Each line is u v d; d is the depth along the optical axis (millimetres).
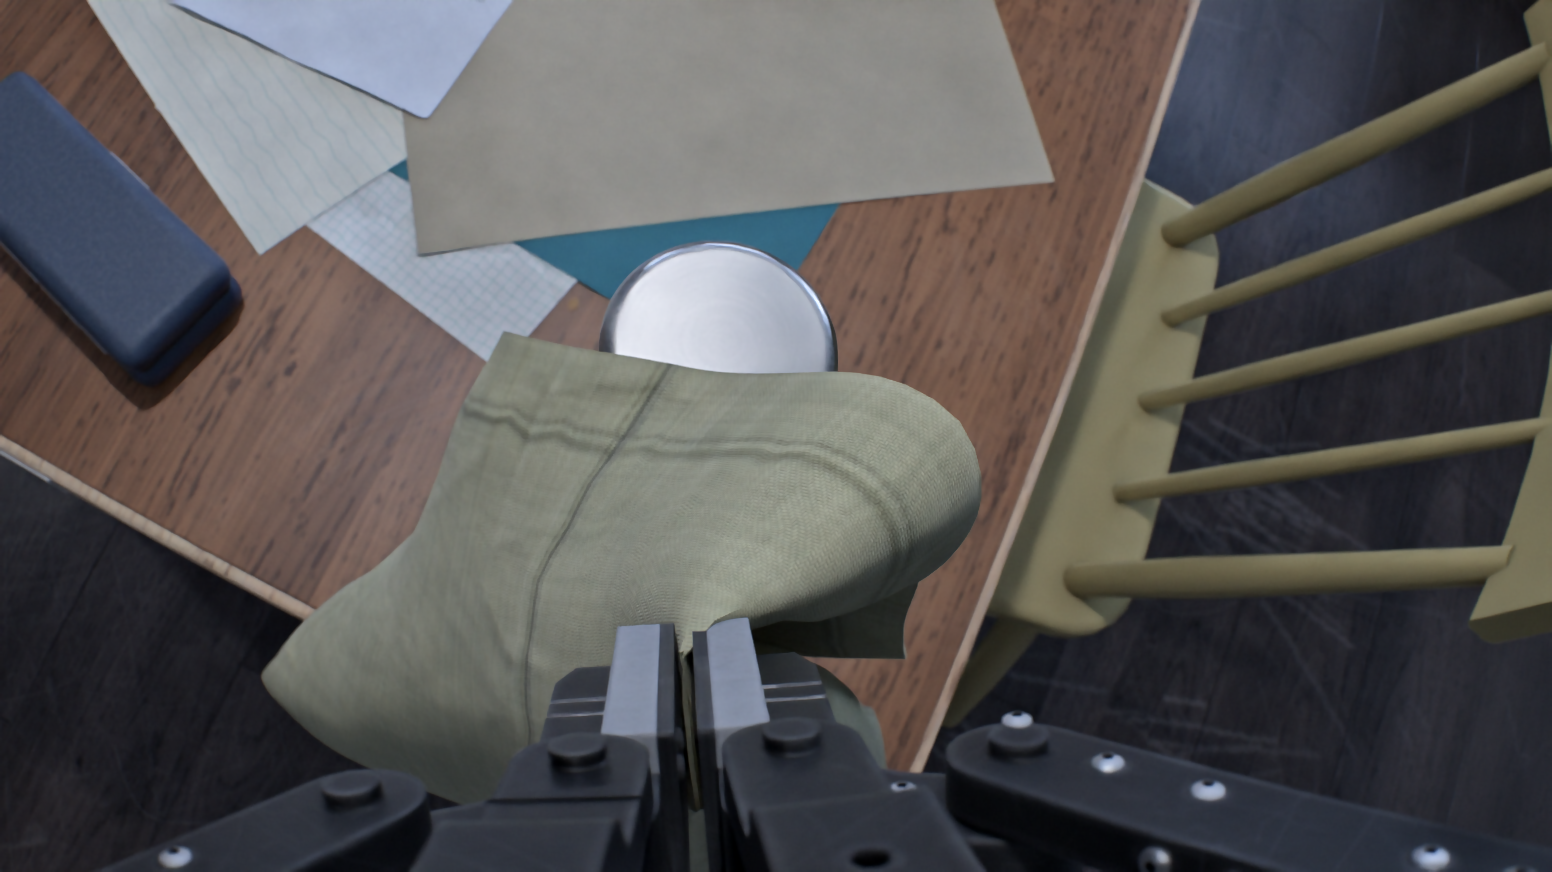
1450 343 1486
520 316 496
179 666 1106
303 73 511
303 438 467
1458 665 1350
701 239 520
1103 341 867
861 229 536
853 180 542
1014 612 798
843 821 74
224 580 1139
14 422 446
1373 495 1395
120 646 1100
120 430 454
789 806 77
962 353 527
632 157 525
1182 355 875
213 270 444
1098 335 867
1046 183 561
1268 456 1382
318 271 488
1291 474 683
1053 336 538
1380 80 1601
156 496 449
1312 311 1455
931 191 548
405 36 523
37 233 433
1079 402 849
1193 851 76
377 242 495
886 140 551
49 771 1050
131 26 504
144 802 1061
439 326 490
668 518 171
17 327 457
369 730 312
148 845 1050
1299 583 613
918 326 527
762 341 234
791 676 130
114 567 1121
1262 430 1391
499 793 92
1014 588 800
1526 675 1365
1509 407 1477
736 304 235
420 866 70
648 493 188
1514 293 1537
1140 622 1294
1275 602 1329
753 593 142
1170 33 604
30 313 460
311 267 488
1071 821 84
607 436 216
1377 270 1496
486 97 521
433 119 514
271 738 1104
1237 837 76
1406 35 1643
